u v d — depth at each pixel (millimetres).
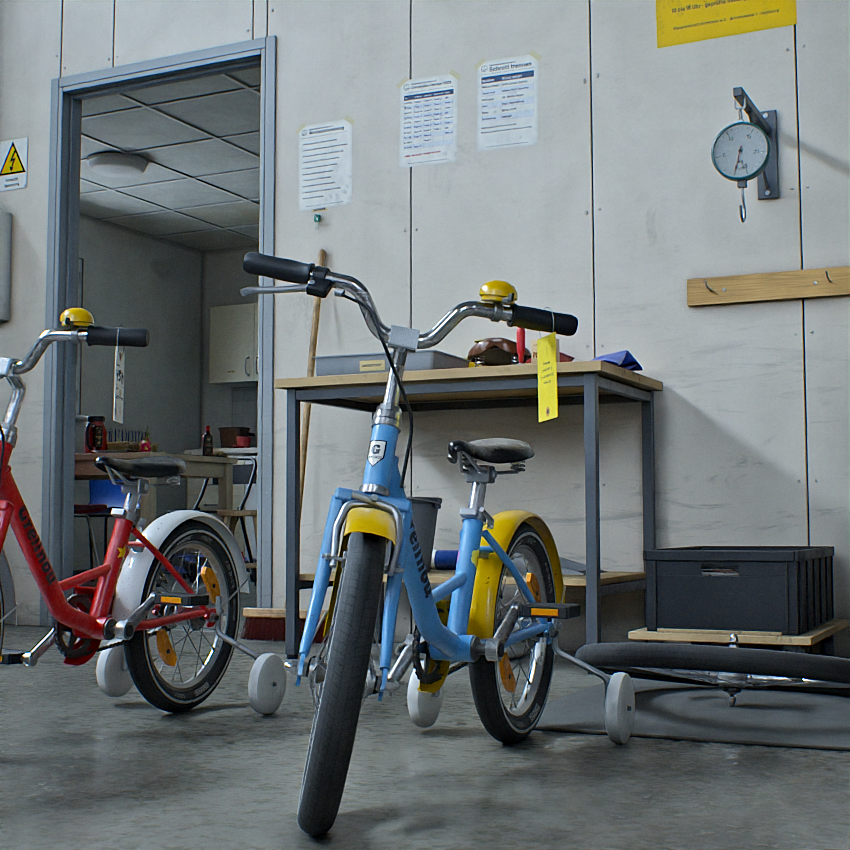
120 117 6817
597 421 3366
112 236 9256
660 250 3899
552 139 4074
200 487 9406
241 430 9686
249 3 4614
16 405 2198
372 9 4391
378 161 4342
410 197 4283
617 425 3922
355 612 1492
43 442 4883
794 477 3684
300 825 1578
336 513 1758
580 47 4053
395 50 4341
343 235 4382
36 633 4528
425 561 3788
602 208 3987
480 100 4190
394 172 4312
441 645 1983
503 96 4156
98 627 2384
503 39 4171
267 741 2308
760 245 3769
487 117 4175
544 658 2449
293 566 3713
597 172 4002
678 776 1980
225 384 9817
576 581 3369
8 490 2174
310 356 4309
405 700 2838
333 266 4391
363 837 1604
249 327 9624
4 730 2420
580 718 2518
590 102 4029
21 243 5008
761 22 3802
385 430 1806
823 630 3197
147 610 2426
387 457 1793
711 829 1637
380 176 4335
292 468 3735
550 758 2138
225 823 1678
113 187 8253
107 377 9157
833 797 1819
